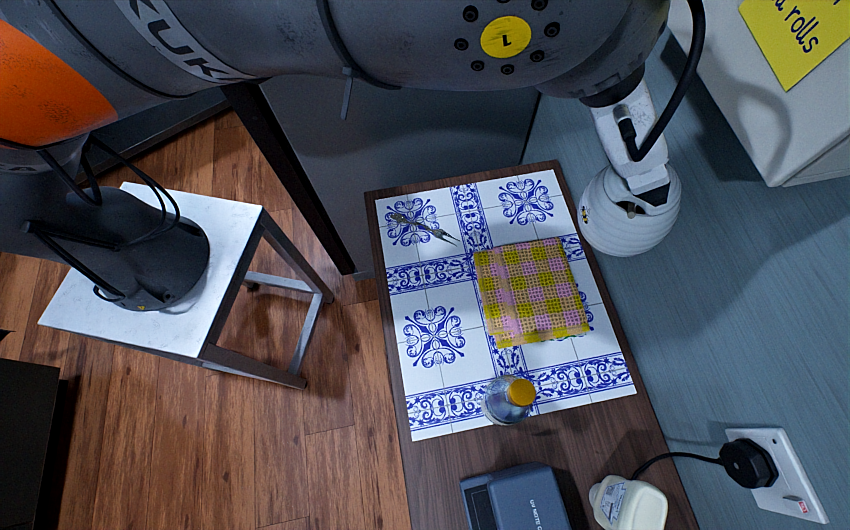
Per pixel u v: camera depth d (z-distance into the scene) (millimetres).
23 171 459
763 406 430
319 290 1448
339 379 1499
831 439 361
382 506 1335
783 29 256
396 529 1309
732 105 305
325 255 1703
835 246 327
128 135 1837
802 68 249
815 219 339
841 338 336
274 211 1792
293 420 1444
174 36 230
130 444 1418
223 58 244
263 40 211
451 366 672
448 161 1018
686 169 479
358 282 1653
